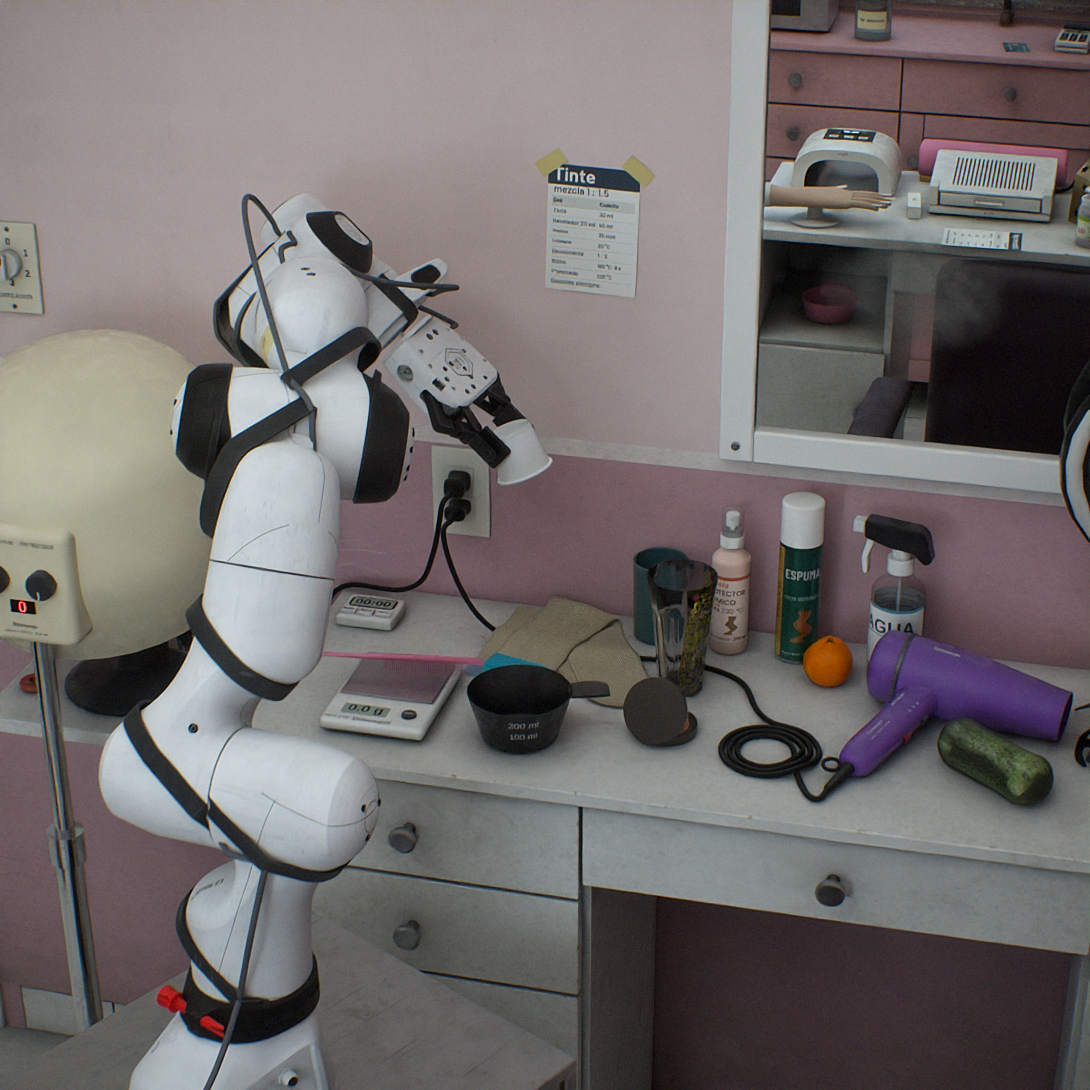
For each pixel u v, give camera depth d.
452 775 2.339
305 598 1.871
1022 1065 2.813
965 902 2.260
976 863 2.236
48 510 2.325
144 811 1.885
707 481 2.567
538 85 2.410
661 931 2.863
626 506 2.607
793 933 2.813
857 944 2.795
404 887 2.434
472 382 2.407
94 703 2.611
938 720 2.437
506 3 2.378
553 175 2.449
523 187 2.466
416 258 2.537
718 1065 2.937
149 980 3.130
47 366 2.402
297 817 1.836
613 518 2.619
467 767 2.352
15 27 2.536
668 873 2.337
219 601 1.869
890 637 2.429
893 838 2.233
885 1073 2.873
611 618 2.628
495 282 2.525
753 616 2.628
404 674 2.487
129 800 1.889
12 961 3.183
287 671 1.875
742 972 2.860
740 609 2.547
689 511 2.589
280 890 1.884
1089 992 2.270
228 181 2.554
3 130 2.598
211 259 2.604
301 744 1.873
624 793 2.305
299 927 1.940
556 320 2.526
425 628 2.634
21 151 2.605
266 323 1.991
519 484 2.631
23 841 3.076
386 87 2.455
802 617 2.524
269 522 1.860
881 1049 2.858
